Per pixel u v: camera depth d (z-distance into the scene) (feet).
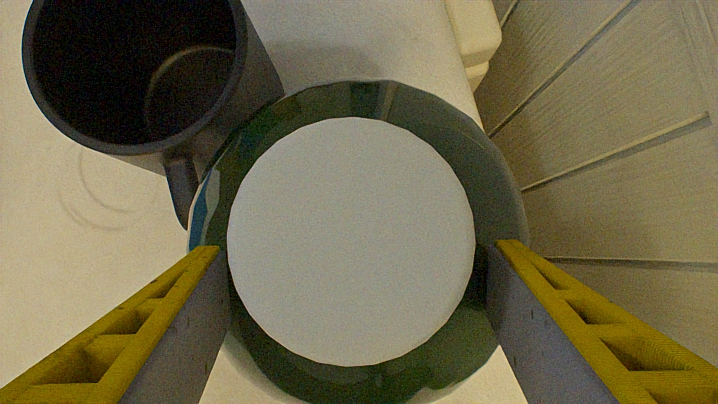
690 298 0.915
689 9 0.723
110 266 1.022
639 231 1.022
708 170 0.780
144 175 1.036
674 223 0.901
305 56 1.050
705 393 0.179
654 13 0.799
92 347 0.211
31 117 1.051
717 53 0.695
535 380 0.246
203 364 0.271
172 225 1.026
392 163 0.244
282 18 1.058
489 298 0.325
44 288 1.021
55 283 1.021
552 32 1.149
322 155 0.246
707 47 0.710
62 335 1.013
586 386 0.192
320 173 0.245
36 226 1.032
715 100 0.722
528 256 0.297
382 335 0.238
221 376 0.999
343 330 0.238
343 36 1.052
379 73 1.043
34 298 1.020
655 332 0.213
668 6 0.764
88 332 0.222
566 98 1.169
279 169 0.245
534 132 1.411
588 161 1.153
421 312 0.238
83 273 1.022
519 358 0.269
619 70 0.934
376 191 0.244
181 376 0.236
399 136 0.246
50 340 1.012
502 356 0.991
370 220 0.242
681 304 0.947
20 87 1.057
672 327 0.999
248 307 0.242
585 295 0.247
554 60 1.178
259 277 0.241
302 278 0.241
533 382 0.248
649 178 0.938
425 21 1.051
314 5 1.058
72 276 1.022
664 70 0.813
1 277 1.025
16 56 1.063
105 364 0.213
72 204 1.034
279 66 1.049
